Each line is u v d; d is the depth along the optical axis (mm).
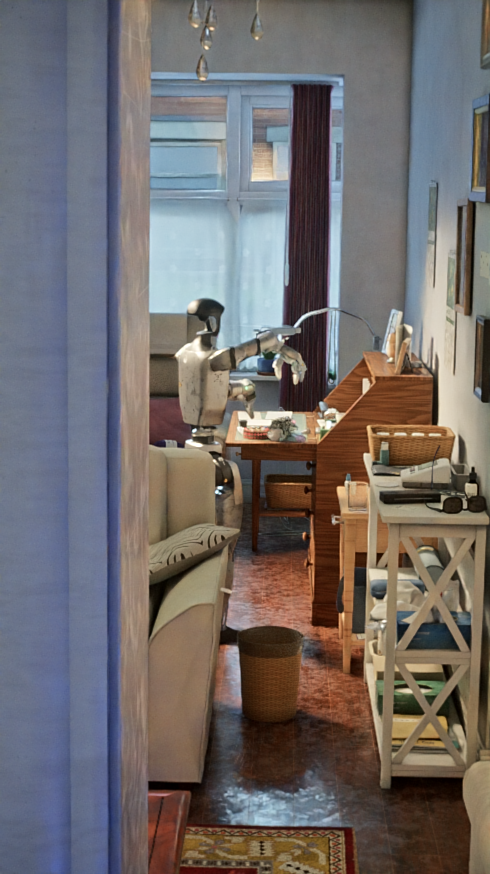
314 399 7980
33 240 596
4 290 598
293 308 7892
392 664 4188
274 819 4028
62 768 636
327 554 5831
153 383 7338
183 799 3015
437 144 5906
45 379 606
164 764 4131
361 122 7293
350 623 5258
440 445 4847
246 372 8236
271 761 4447
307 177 7721
